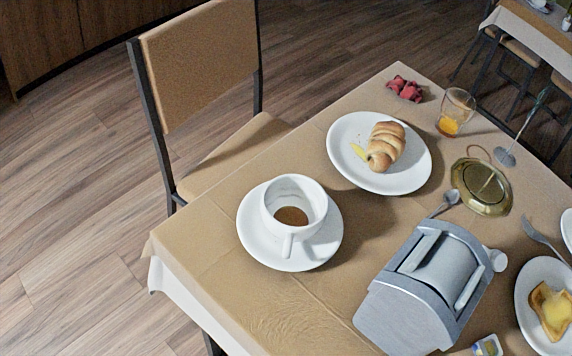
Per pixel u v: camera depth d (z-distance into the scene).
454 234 0.416
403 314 0.394
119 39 2.131
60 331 1.103
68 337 1.097
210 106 1.860
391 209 0.637
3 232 1.285
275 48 2.239
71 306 1.169
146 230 1.404
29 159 1.533
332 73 2.142
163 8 2.147
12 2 1.332
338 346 0.486
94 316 1.166
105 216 1.415
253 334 0.485
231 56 0.952
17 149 1.559
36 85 1.837
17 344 1.026
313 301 0.523
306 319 0.506
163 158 0.916
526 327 0.498
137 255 1.335
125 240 1.365
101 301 1.204
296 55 2.216
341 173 0.673
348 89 2.066
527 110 2.245
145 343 1.143
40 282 1.196
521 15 1.556
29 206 1.384
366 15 2.683
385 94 0.831
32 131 1.640
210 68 0.907
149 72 0.761
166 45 0.761
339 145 0.696
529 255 0.606
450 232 0.420
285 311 0.510
